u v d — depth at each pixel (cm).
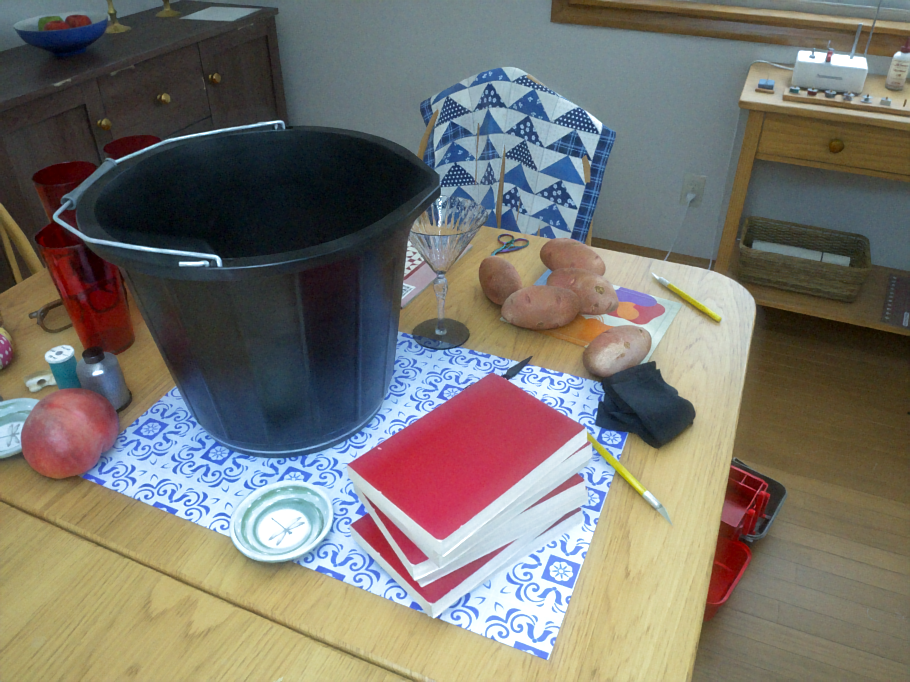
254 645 59.6
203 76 228.8
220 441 77.4
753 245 223.4
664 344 94.2
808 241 221.2
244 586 64.3
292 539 67.4
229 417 72.4
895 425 192.8
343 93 273.6
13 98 170.1
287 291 61.9
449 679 57.2
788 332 228.6
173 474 75.3
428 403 84.6
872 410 197.9
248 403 70.3
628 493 73.2
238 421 72.5
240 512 68.6
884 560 157.1
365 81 267.2
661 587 64.1
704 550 67.4
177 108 221.3
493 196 141.0
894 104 172.2
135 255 59.0
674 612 62.0
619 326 89.0
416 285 105.3
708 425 81.5
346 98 274.2
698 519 70.4
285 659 58.6
